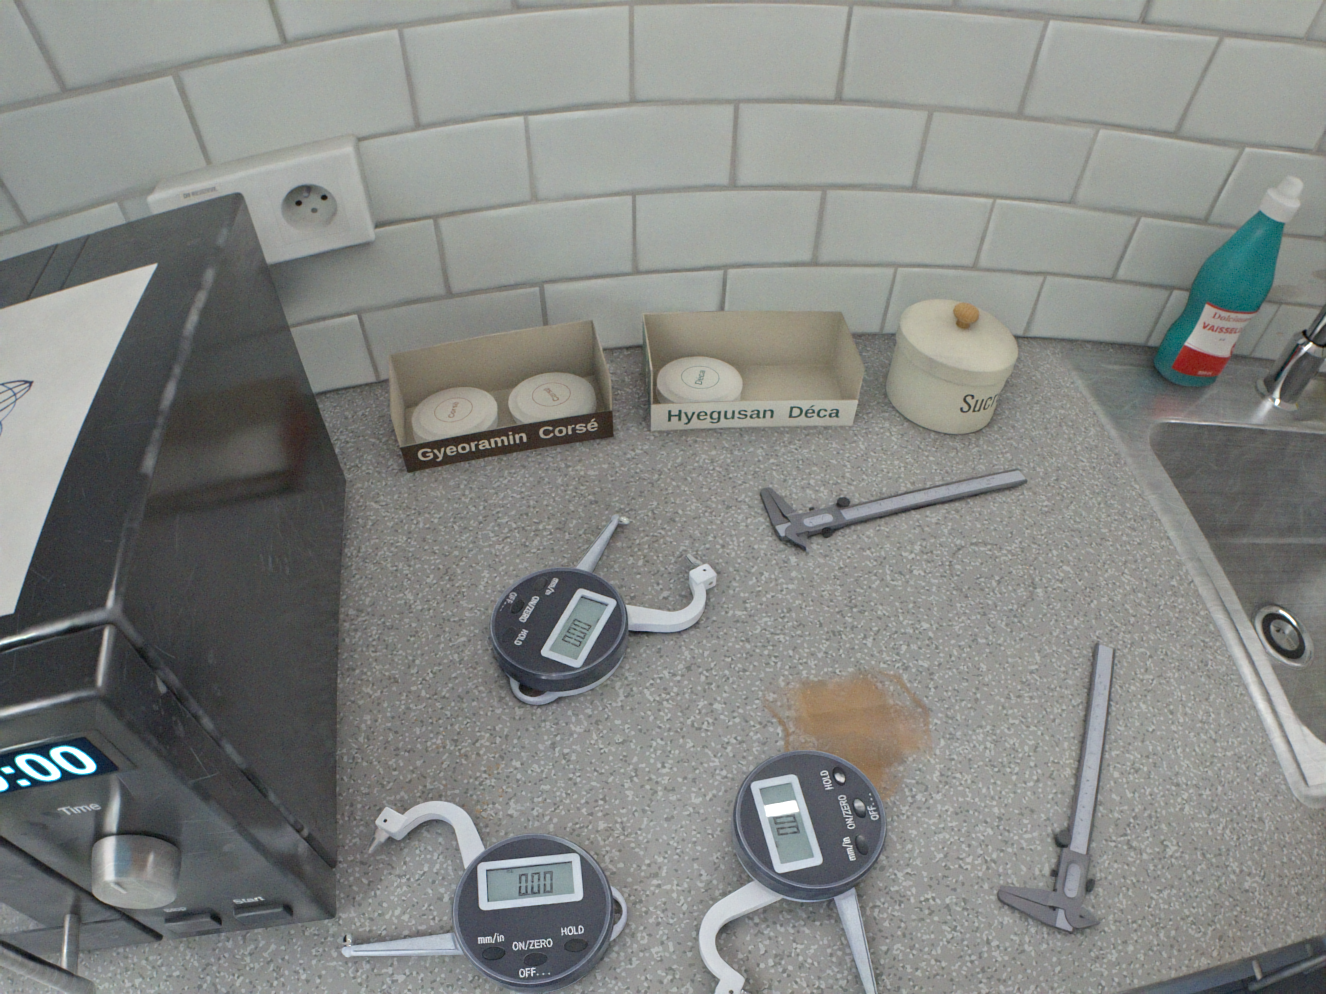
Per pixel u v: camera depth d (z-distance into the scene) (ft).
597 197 1.838
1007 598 1.944
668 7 1.390
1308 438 2.316
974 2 1.402
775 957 1.606
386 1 1.292
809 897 1.600
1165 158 1.751
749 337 2.172
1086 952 1.601
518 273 2.010
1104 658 1.856
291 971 1.593
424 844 1.698
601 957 1.608
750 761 1.769
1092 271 2.122
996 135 1.714
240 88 1.384
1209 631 1.921
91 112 1.345
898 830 1.707
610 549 1.993
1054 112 1.645
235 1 1.232
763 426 2.164
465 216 1.824
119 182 1.497
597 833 1.707
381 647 1.887
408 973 1.594
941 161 1.791
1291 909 1.627
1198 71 1.536
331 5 1.277
